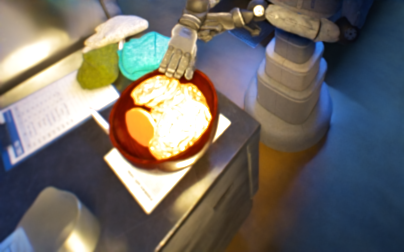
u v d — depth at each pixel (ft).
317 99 5.535
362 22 2.878
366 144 5.529
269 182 5.000
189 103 2.431
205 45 7.468
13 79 3.120
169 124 2.311
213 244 3.315
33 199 2.295
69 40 3.450
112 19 3.712
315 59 4.570
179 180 2.413
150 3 8.781
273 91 4.892
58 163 2.506
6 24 2.849
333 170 5.162
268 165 5.215
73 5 3.311
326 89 5.820
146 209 2.249
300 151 5.413
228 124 2.797
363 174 5.116
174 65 2.305
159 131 2.278
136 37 3.692
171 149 2.242
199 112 2.436
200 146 2.224
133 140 2.527
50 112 2.858
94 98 2.984
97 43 3.276
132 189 2.355
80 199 2.299
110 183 2.390
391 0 9.032
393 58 7.200
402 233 4.467
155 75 2.720
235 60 7.093
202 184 2.392
